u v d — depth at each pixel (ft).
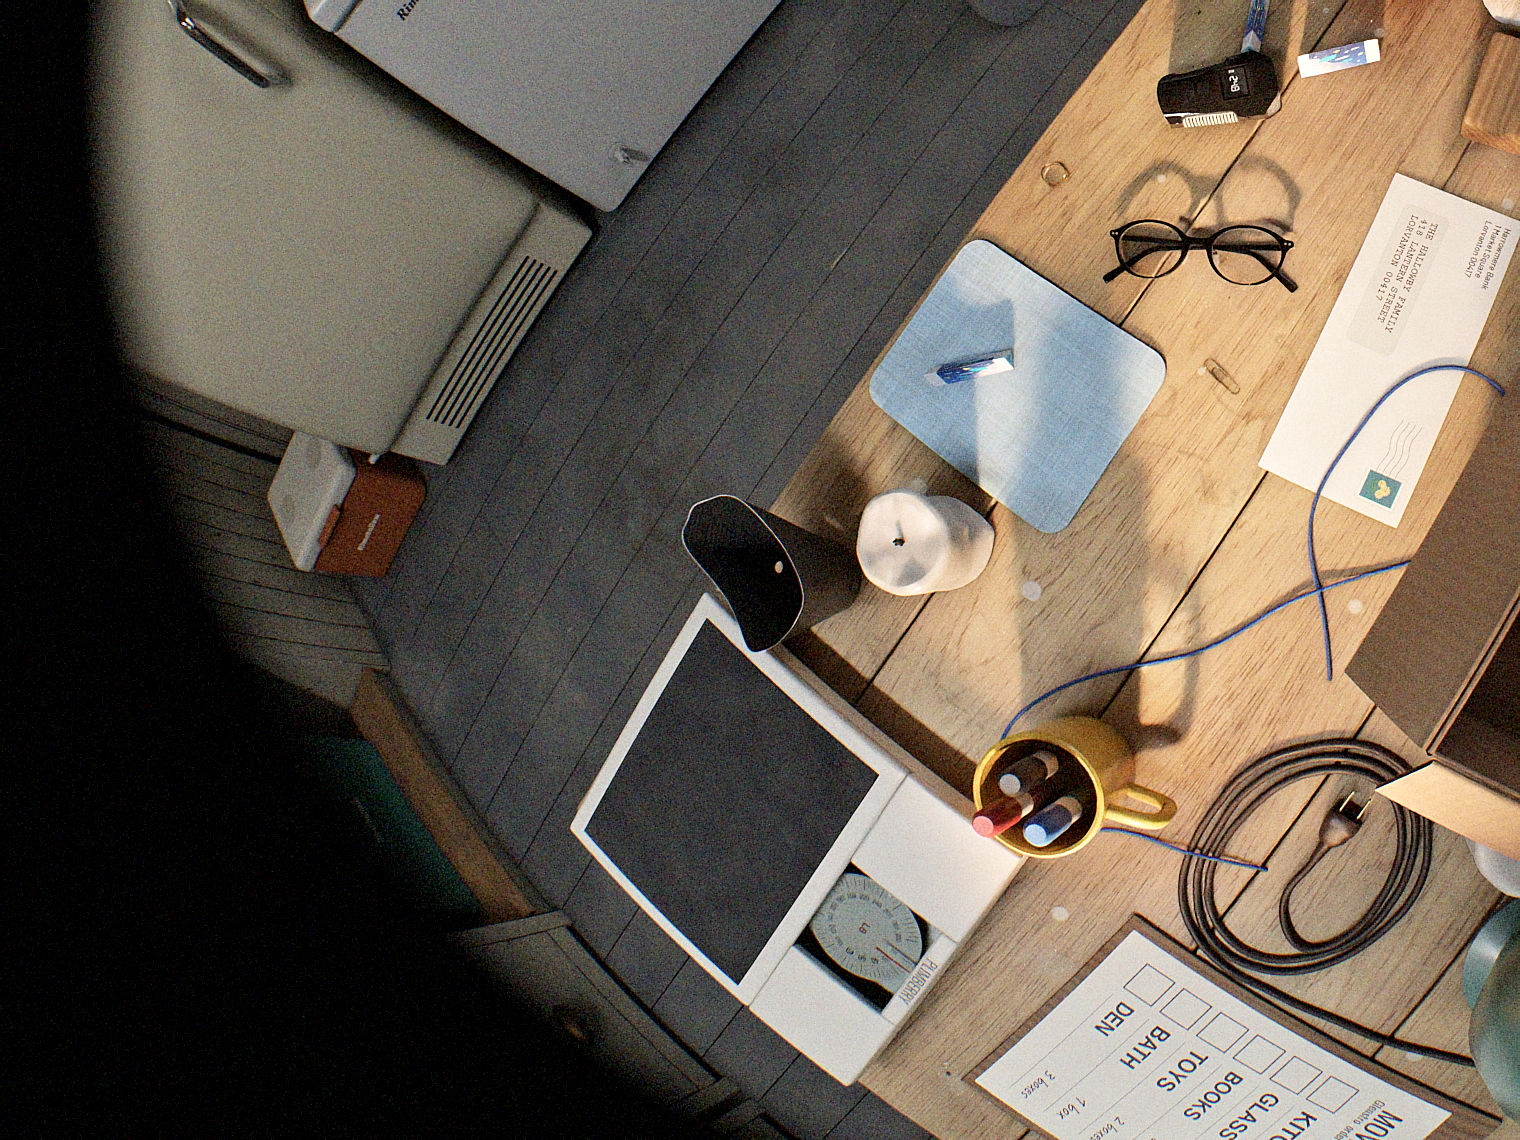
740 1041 3.047
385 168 3.707
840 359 5.059
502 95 4.391
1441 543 1.537
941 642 1.917
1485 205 2.305
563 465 4.816
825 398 4.956
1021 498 2.058
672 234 5.518
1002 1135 1.272
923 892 1.505
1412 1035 1.401
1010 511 2.056
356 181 3.541
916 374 2.214
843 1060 1.266
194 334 2.650
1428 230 2.282
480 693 4.058
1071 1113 1.307
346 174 3.471
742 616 1.679
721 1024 3.095
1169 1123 1.294
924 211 5.448
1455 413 2.081
